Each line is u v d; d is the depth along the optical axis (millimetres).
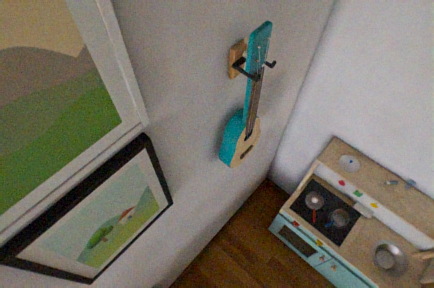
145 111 484
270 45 772
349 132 1313
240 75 741
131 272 1036
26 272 538
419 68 923
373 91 1090
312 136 1512
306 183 1668
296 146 1671
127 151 531
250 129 810
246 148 919
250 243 1995
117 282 982
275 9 670
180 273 1838
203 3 467
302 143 1612
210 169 1021
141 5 377
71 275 636
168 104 566
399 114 1079
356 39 1003
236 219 2079
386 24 904
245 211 2110
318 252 1641
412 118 1053
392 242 1500
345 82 1150
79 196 486
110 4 316
